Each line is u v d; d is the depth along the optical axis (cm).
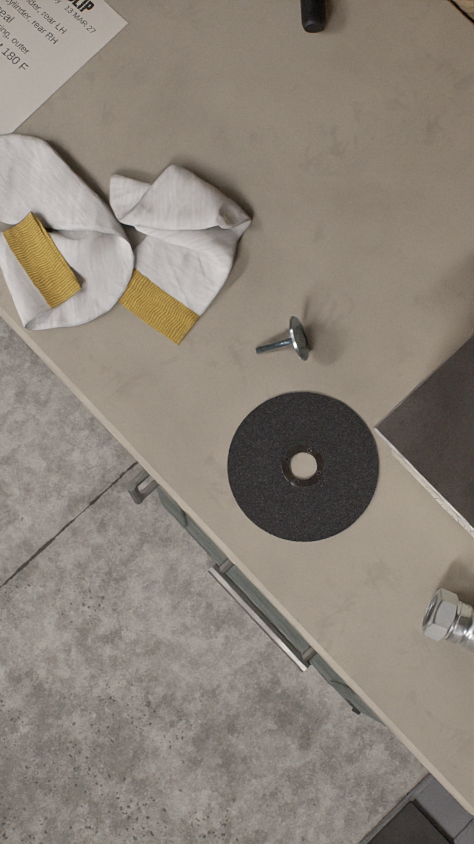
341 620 87.4
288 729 175.4
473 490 76.1
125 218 90.5
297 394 90.2
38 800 173.2
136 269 91.6
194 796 173.6
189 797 173.6
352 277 92.1
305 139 94.1
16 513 180.6
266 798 173.7
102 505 181.0
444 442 76.7
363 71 95.2
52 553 179.6
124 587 178.8
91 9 95.7
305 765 174.6
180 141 93.9
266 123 94.3
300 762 174.6
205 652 177.3
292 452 89.4
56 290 91.0
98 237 90.8
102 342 90.9
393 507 88.9
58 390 184.1
